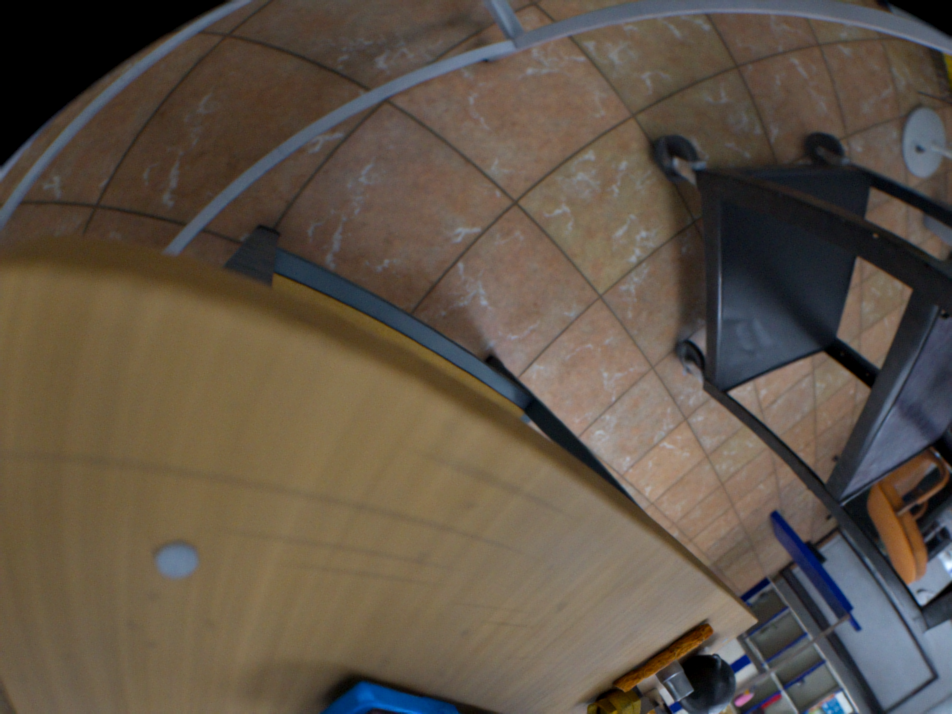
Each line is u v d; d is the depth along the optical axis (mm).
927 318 269
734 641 2691
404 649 148
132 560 52
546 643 218
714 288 601
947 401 528
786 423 1530
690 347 873
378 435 68
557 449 120
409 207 365
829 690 3993
